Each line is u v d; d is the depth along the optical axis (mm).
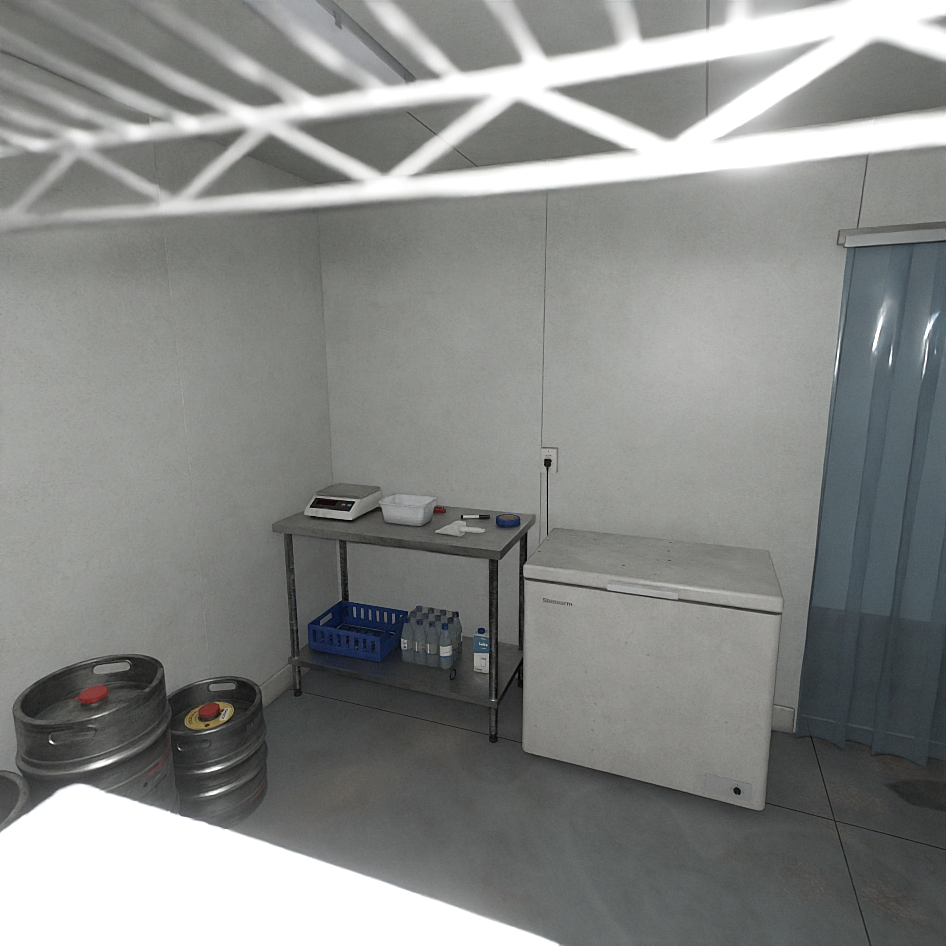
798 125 2277
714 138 2383
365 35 1551
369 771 2465
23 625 1849
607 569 2291
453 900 1909
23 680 1863
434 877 1988
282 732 2714
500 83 183
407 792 2350
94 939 137
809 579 2566
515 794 2337
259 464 2759
